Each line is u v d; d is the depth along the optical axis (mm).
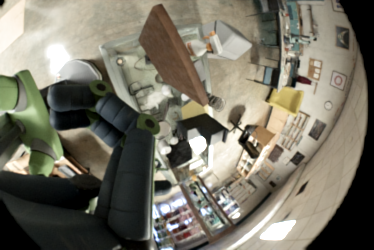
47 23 575
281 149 3638
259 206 3959
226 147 3087
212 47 361
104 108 52
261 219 1741
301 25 1330
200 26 522
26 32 418
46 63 779
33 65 671
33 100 235
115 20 985
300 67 2144
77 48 928
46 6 444
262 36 1972
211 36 324
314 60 1499
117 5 905
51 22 603
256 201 4380
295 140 2823
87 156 1487
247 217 3696
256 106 2953
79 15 762
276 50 2476
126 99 523
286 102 2392
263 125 4039
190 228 2045
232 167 4424
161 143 671
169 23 159
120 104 57
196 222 2147
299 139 2680
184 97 590
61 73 771
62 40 790
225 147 3055
